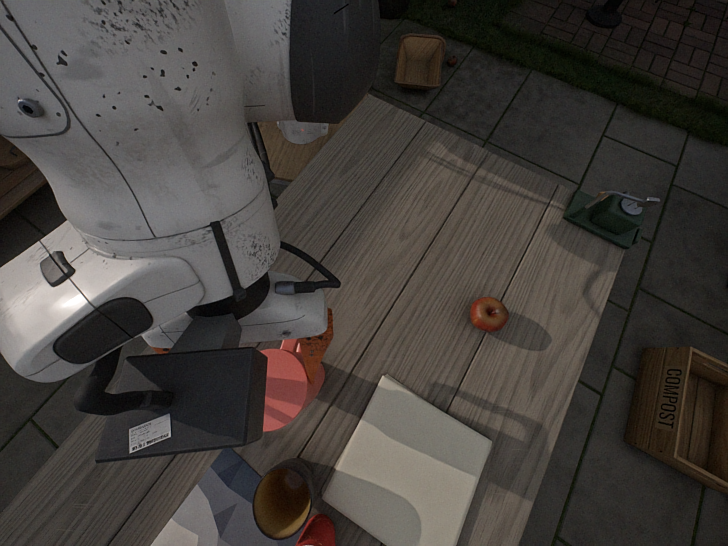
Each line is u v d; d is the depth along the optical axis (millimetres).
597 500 1078
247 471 467
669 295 1349
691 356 1113
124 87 76
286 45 141
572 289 572
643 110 1724
